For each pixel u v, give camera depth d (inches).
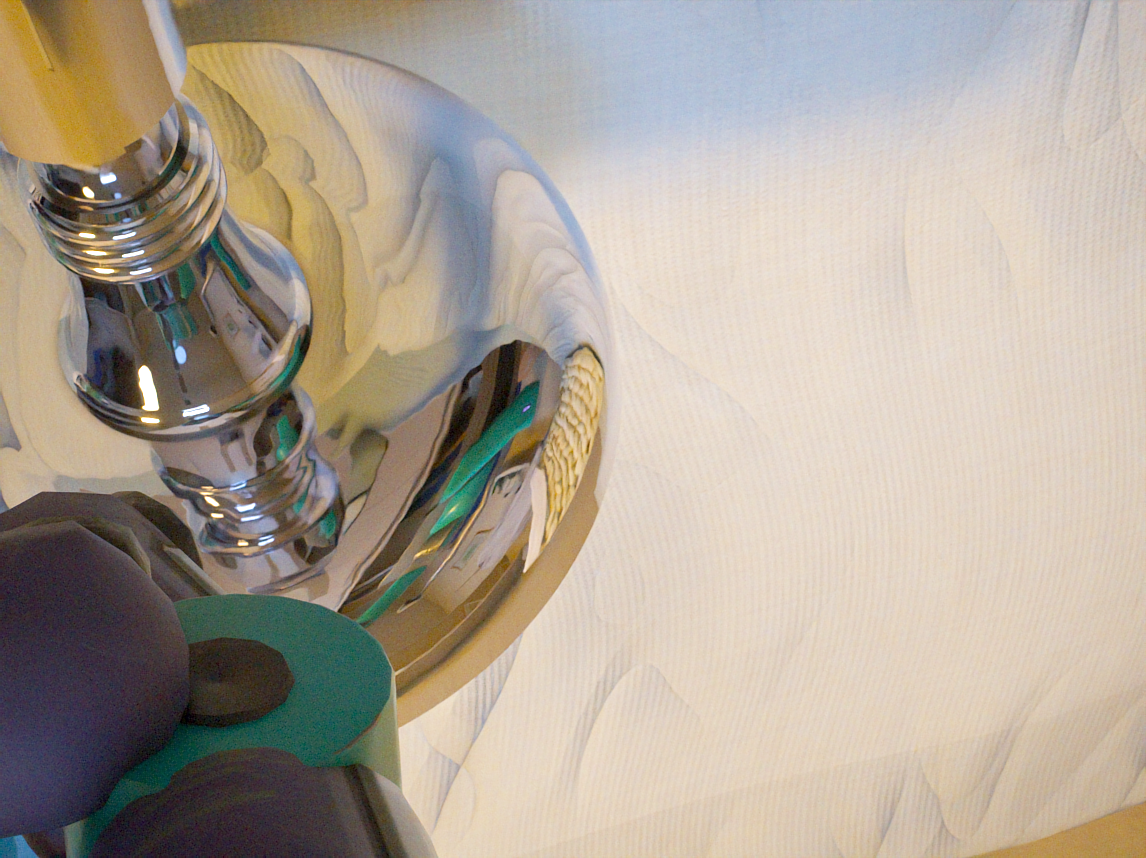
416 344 10.99
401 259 11.16
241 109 11.57
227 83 11.64
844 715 18.50
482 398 10.88
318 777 5.56
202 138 10.23
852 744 18.81
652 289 14.52
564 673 17.18
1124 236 15.07
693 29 13.07
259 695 5.73
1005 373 15.83
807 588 17.14
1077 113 14.17
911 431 16.05
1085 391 16.14
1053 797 19.97
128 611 5.56
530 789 18.27
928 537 17.00
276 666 5.81
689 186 13.95
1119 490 17.07
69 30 9.15
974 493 16.73
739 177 13.98
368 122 11.48
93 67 9.33
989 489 16.73
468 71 12.96
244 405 10.90
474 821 18.46
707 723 18.15
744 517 16.34
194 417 10.88
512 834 18.73
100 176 9.93
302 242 11.24
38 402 11.04
